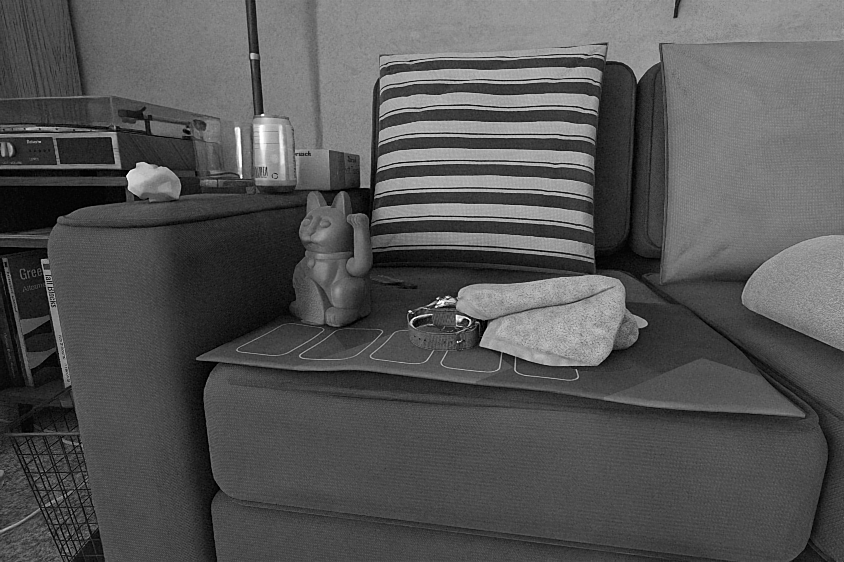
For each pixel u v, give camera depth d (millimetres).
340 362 414
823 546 376
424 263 847
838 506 360
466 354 437
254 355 433
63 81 1221
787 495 343
